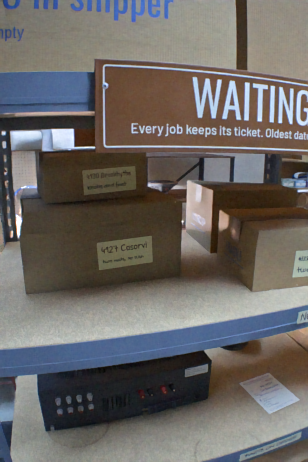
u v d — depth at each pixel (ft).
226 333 1.856
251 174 10.457
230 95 1.497
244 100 1.521
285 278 2.198
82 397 2.330
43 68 1.415
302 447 2.849
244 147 1.580
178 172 9.790
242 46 1.956
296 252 2.162
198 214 3.201
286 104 1.586
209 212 2.914
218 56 1.660
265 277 2.164
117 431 2.411
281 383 2.918
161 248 2.351
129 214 2.216
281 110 1.586
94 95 1.362
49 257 2.113
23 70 1.390
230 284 2.310
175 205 2.306
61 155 2.225
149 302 2.053
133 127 1.418
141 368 2.521
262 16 1.862
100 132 1.386
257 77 1.510
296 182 9.995
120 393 2.420
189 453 2.199
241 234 2.318
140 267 2.335
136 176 2.384
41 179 2.244
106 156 2.267
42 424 2.434
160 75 1.391
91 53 1.465
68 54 1.434
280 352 3.405
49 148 8.088
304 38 1.948
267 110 1.566
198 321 1.829
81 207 2.146
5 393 8.251
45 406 2.257
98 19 1.432
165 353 1.777
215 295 2.145
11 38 1.335
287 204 2.991
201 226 3.134
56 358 1.611
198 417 2.559
